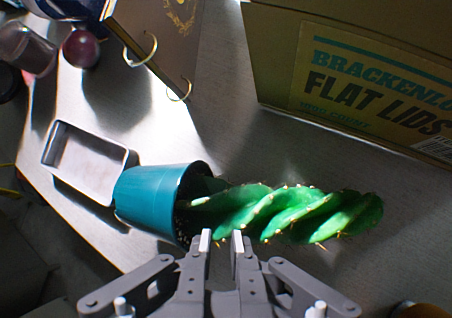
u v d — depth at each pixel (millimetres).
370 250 275
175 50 282
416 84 143
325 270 282
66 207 369
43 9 273
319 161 305
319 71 186
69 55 344
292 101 272
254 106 334
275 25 151
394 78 149
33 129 417
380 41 123
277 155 317
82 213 360
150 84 373
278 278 122
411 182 277
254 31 167
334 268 280
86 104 394
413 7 90
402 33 108
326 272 281
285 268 120
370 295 265
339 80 186
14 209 1514
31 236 1440
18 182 940
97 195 348
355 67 159
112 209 350
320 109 262
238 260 128
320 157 306
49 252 1387
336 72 177
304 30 144
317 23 133
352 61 154
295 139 316
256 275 106
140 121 365
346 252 280
